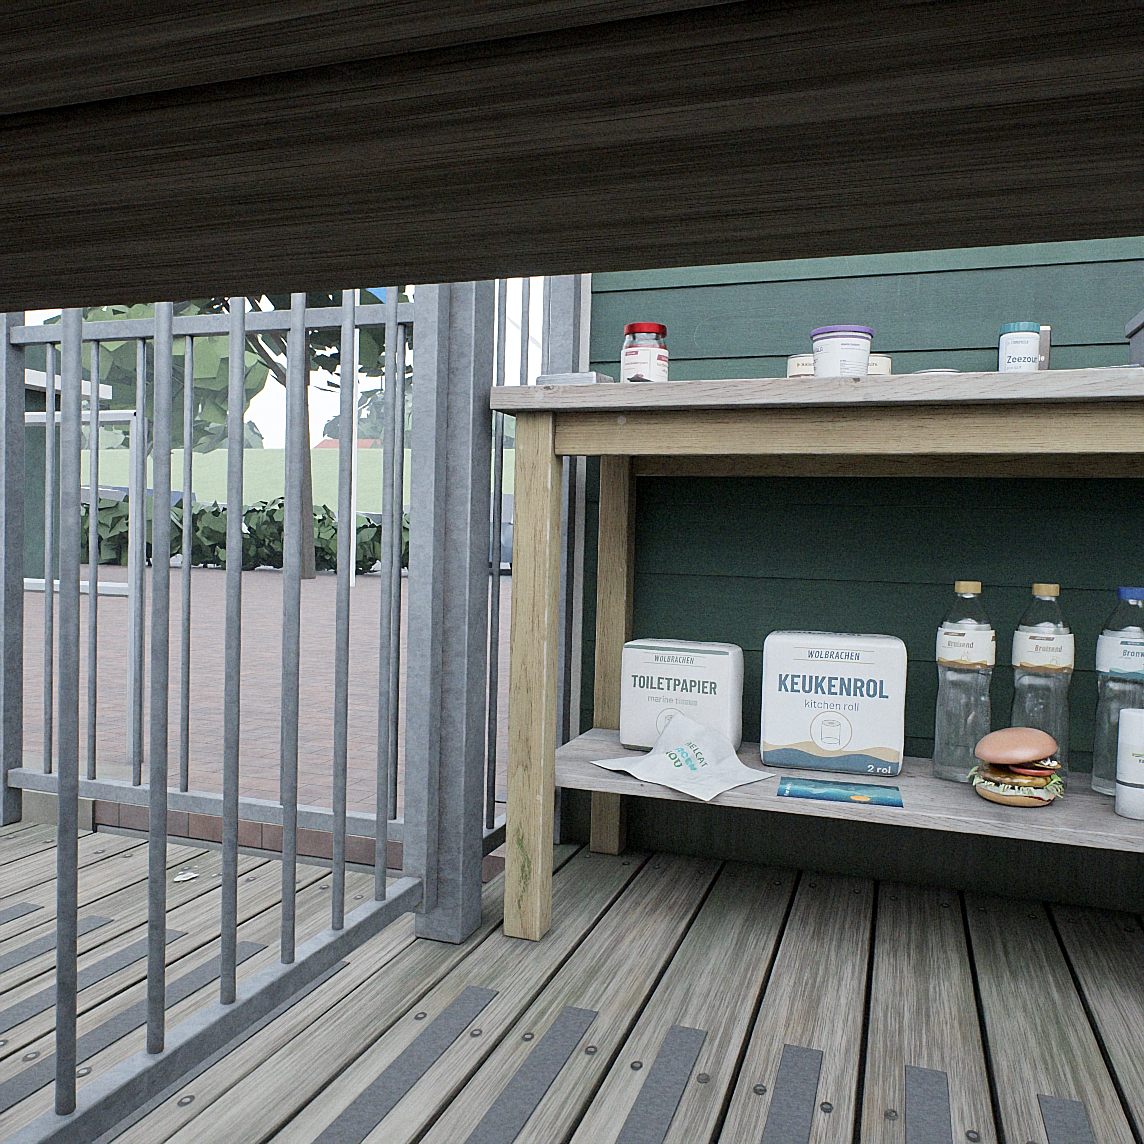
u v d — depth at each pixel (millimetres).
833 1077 1148
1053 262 1712
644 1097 1093
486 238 289
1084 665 1713
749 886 1779
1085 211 253
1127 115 197
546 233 283
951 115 199
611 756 1686
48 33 175
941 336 1776
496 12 164
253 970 1389
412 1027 1239
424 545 1435
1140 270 1673
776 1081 1132
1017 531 1745
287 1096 1082
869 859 1841
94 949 1445
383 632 1341
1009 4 158
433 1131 1025
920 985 1395
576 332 1977
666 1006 1313
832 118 202
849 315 1828
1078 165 223
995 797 1430
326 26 170
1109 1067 1209
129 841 1946
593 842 1947
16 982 1334
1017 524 1745
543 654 1494
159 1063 937
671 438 1436
